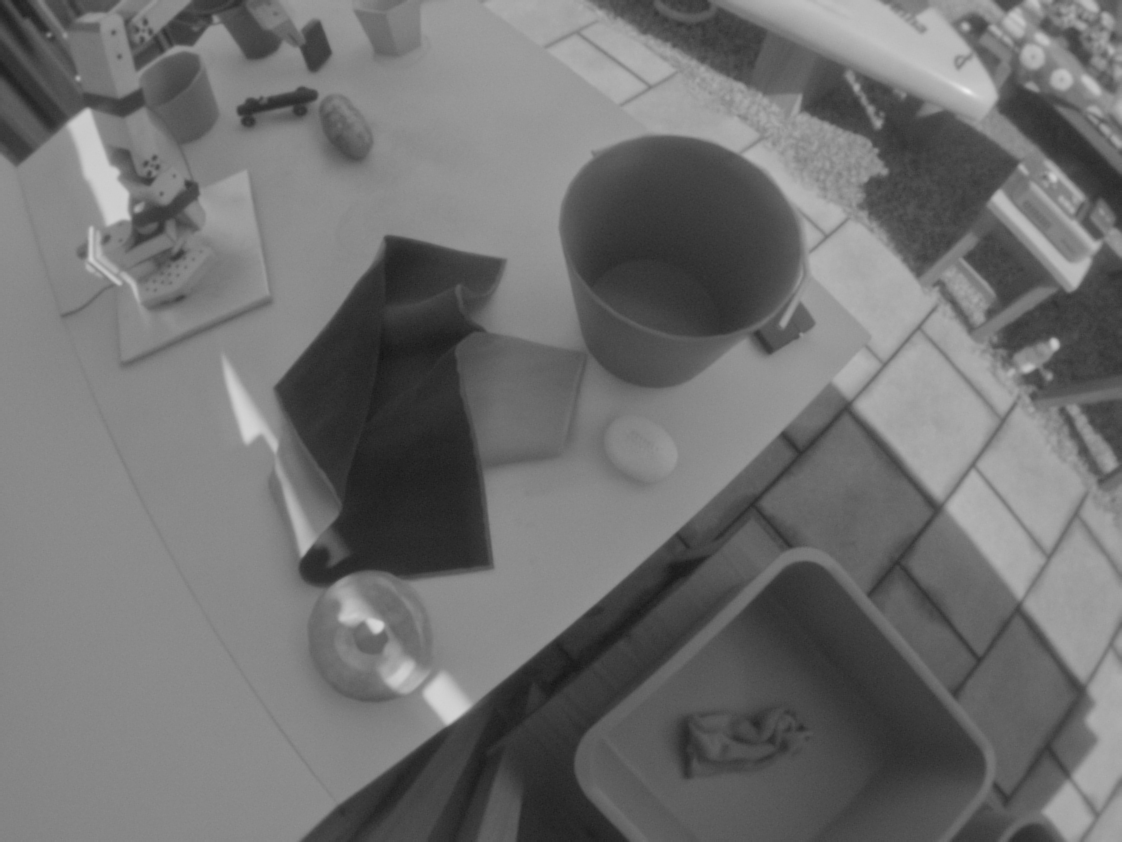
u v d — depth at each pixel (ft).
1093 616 4.434
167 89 1.925
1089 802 3.825
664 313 1.736
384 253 1.643
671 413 1.654
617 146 1.345
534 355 1.694
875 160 6.043
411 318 1.593
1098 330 5.437
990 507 4.806
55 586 0.953
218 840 0.854
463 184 1.895
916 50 4.459
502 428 1.570
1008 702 4.224
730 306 1.652
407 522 1.545
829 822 2.529
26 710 0.675
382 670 1.323
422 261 1.787
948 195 5.920
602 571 1.519
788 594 2.761
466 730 2.430
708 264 1.691
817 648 2.840
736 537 3.051
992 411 5.106
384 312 1.663
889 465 4.941
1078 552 4.646
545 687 4.362
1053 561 4.628
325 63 2.102
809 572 2.435
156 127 1.893
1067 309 5.509
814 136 6.129
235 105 2.040
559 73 2.067
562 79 2.056
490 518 1.560
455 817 2.069
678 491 1.586
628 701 2.143
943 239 5.714
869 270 5.572
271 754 1.243
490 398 1.623
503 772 2.290
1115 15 5.732
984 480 4.895
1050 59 5.278
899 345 5.319
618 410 1.656
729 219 1.511
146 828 0.726
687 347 1.235
